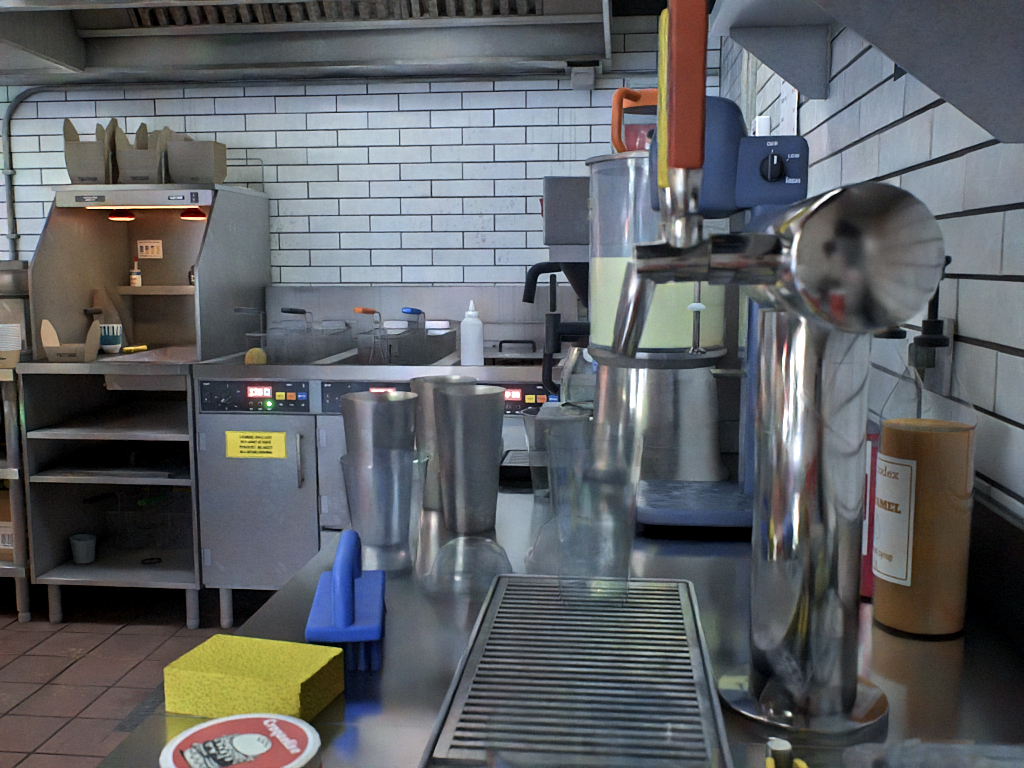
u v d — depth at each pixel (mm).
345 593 796
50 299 3461
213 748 610
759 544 710
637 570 1062
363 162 3905
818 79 1748
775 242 608
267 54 3688
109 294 3833
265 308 3914
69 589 3811
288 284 3997
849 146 1609
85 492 3701
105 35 3694
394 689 769
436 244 3912
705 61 596
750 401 1220
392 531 1155
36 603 3646
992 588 908
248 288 3734
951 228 1096
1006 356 937
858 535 694
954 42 852
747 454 1230
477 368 3125
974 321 1024
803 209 572
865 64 1496
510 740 632
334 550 1140
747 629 891
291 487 3246
